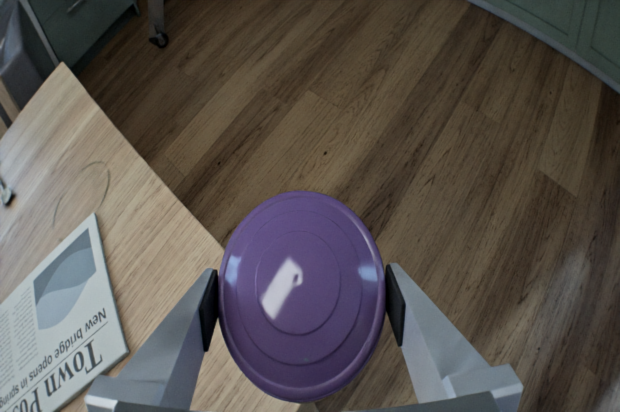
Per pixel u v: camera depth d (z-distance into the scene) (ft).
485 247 3.860
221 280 0.590
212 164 5.183
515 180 4.132
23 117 2.446
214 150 5.295
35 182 2.016
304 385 0.526
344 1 6.328
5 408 1.305
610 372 2.834
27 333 1.478
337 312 0.534
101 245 1.634
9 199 1.988
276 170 4.907
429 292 3.790
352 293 0.546
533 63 4.907
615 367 2.833
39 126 2.300
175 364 0.394
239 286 0.566
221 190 4.943
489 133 4.509
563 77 4.680
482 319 3.524
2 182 2.137
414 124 4.806
